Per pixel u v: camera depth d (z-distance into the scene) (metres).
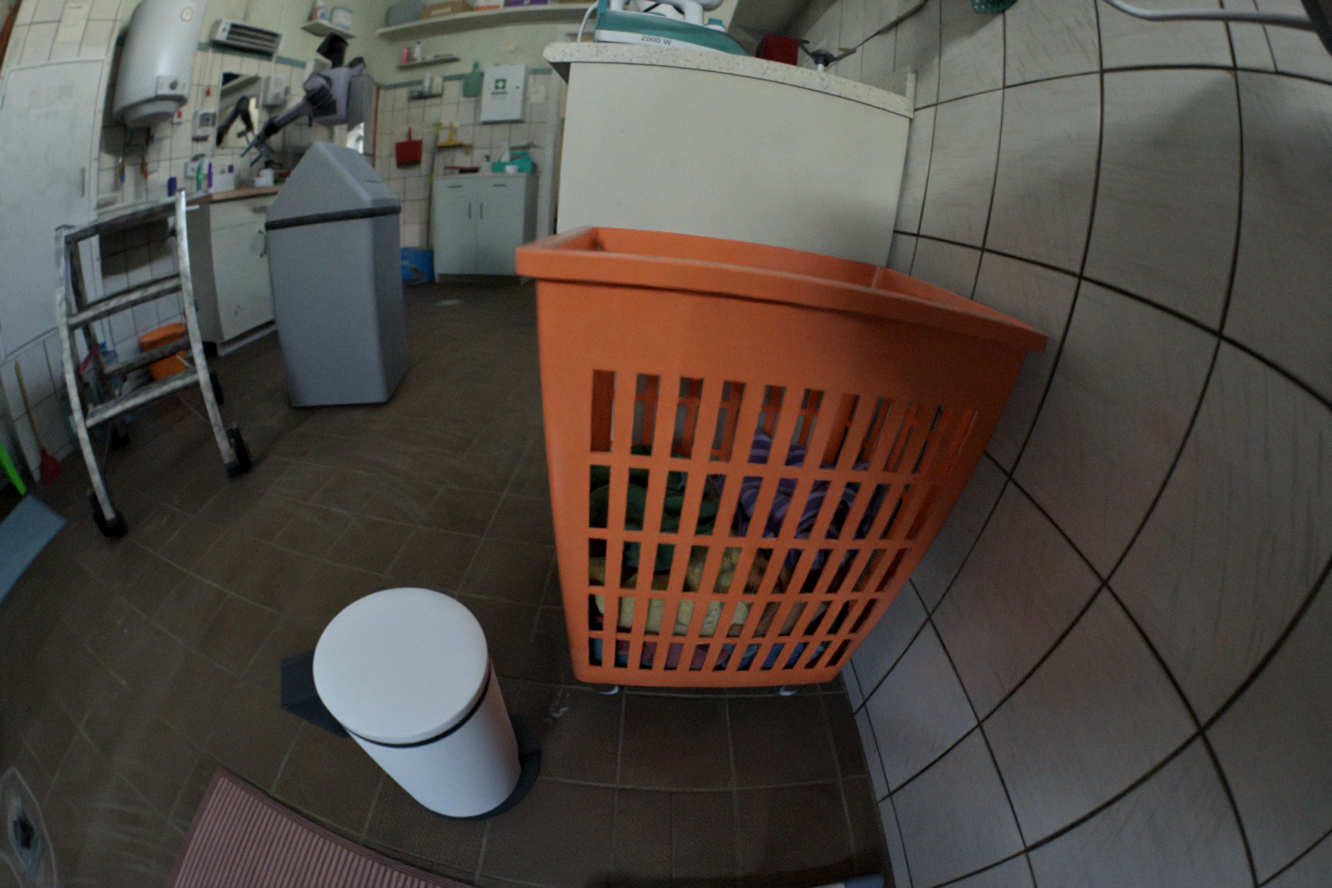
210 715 0.362
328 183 0.951
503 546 0.848
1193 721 0.091
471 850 0.346
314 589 0.653
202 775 0.272
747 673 0.509
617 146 0.569
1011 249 0.359
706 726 0.554
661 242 0.558
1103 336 0.246
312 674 0.287
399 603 0.376
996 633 0.334
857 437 0.336
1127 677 0.168
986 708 0.312
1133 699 0.154
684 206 0.609
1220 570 0.114
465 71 2.701
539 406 1.418
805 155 0.565
